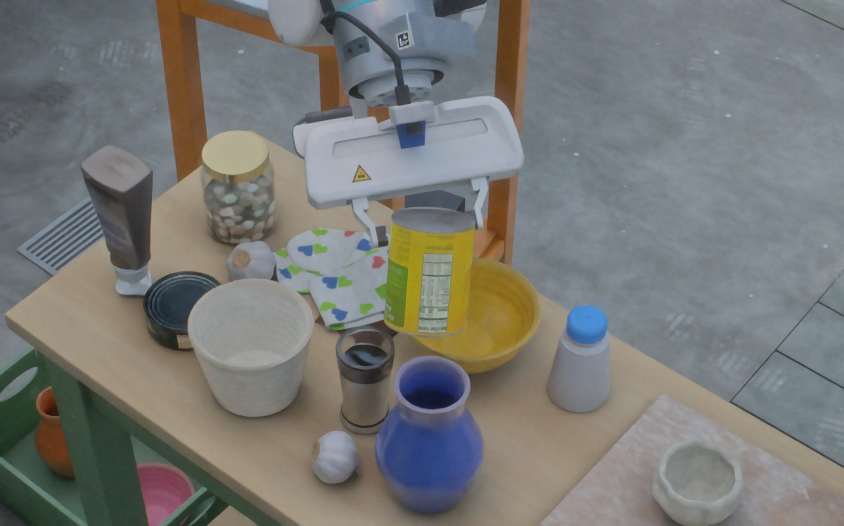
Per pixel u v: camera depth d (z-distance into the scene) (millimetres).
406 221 1477
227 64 3226
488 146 1513
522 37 2397
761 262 2859
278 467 1561
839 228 2920
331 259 1746
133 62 3231
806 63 3248
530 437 1588
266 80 3191
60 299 1709
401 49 1470
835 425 2605
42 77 3200
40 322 1686
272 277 1733
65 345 1665
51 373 1758
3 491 2432
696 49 3272
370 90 1515
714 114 3133
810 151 3063
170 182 2989
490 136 1515
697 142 3076
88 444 1811
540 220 2927
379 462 1485
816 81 3209
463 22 1528
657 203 2960
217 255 1755
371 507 1530
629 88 3183
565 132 3091
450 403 1500
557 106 3143
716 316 2769
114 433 1829
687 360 2701
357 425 1580
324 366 1649
